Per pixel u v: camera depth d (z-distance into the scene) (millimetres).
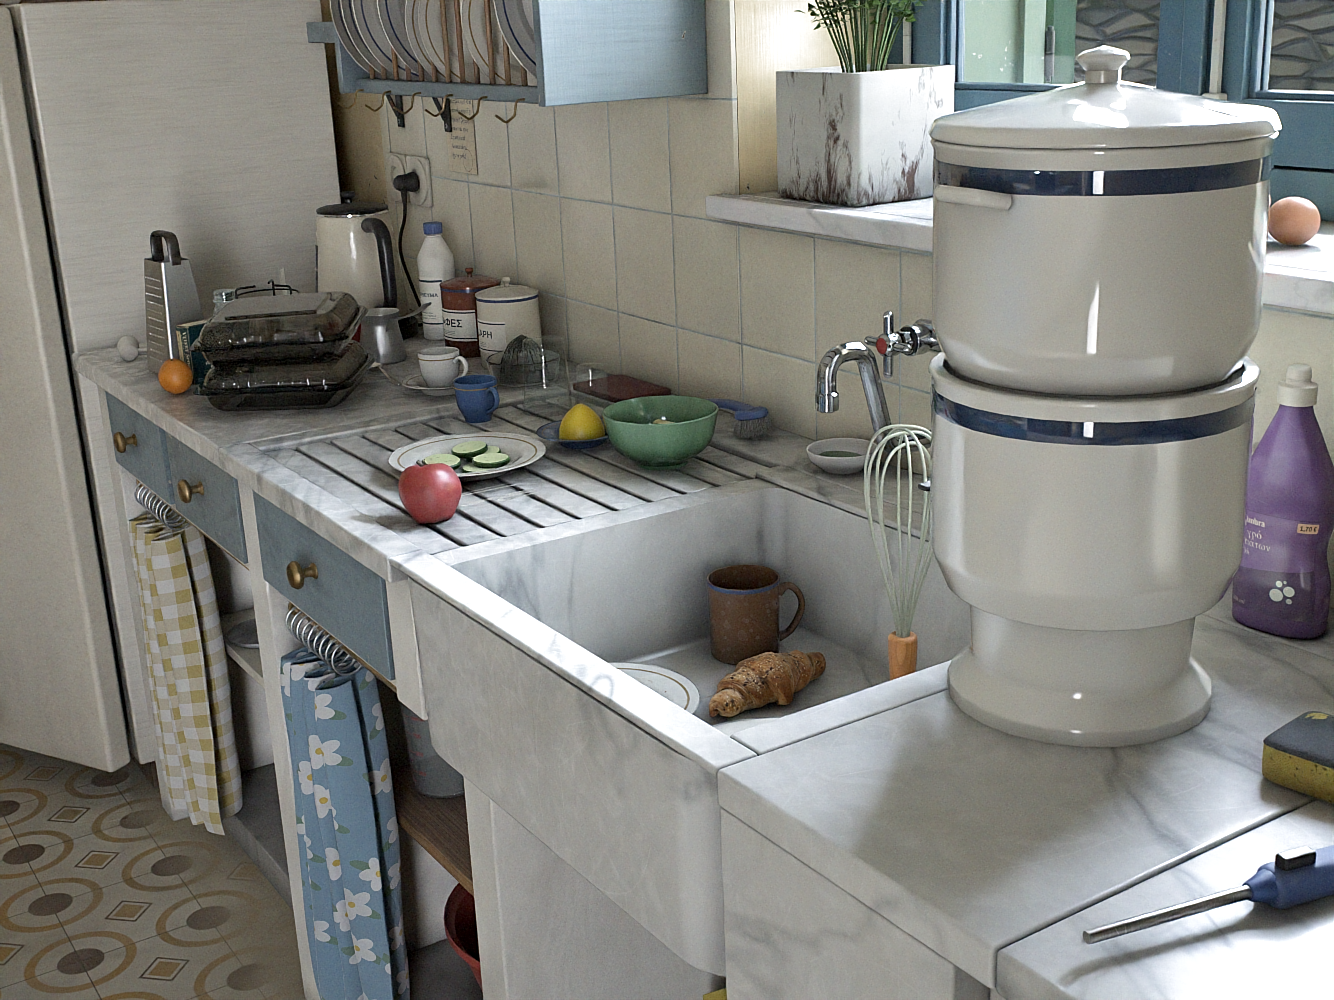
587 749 1299
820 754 1142
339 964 2160
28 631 2881
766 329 1979
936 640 1609
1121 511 1066
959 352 1106
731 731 1479
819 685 1662
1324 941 897
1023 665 1158
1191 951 893
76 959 2452
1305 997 849
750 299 1995
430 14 2122
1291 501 1271
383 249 2520
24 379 2686
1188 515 1075
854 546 1696
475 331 2466
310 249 2872
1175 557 1081
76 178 2622
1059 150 1003
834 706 1218
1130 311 1024
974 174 1051
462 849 2017
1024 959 892
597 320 2331
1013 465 1083
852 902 1018
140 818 2876
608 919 1893
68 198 2623
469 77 2158
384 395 2262
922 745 1149
